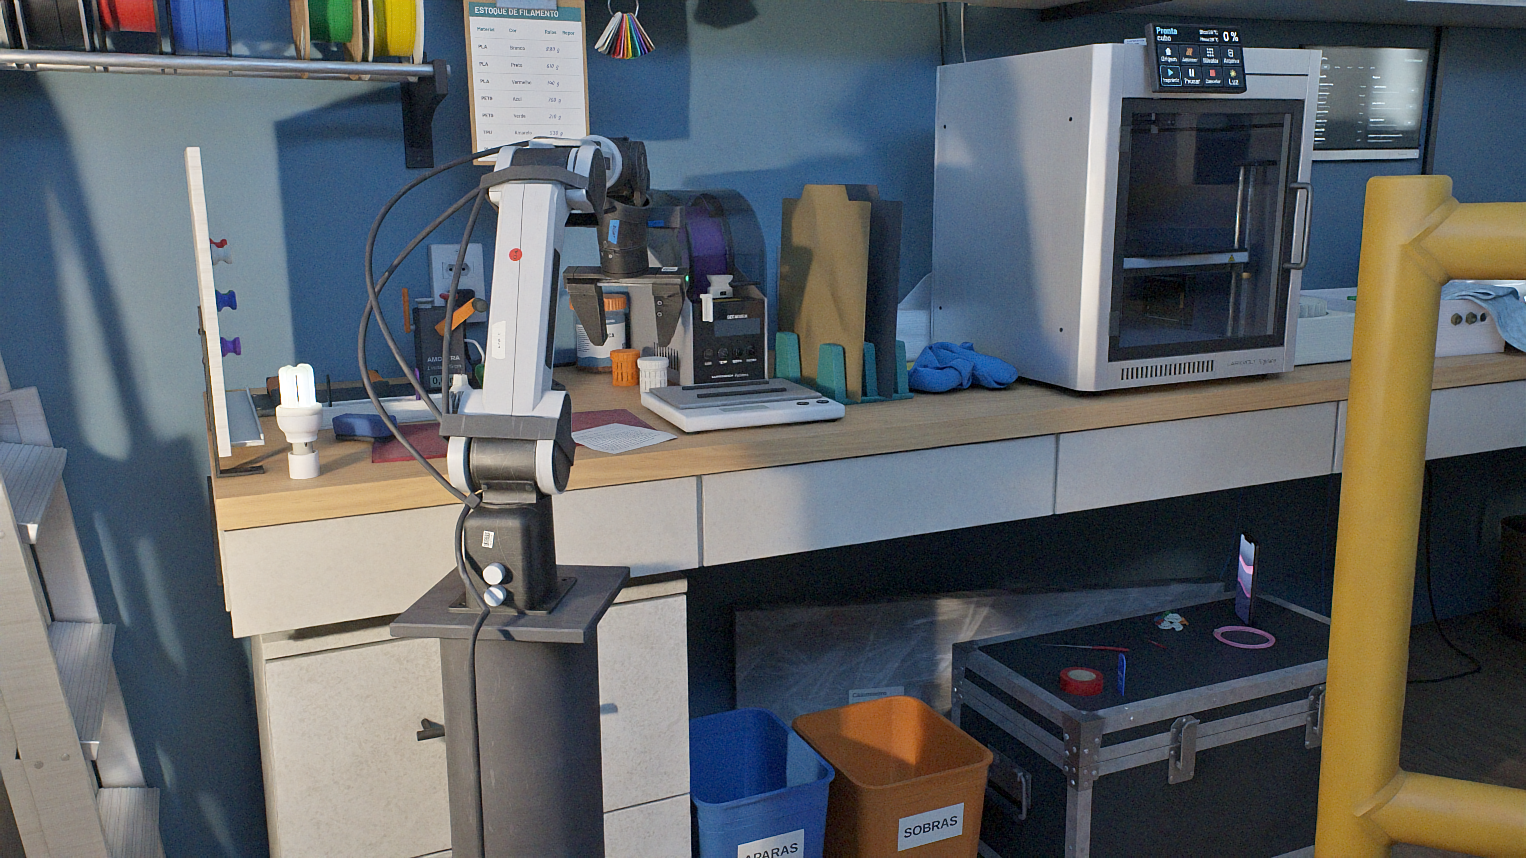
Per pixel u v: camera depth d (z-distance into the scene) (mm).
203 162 1728
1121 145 1603
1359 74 2573
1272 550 2752
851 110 2126
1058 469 1640
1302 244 1730
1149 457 1702
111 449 1746
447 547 1313
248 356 1797
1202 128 1928
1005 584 2457
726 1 1998
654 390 1608
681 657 1532
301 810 1369
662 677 1526
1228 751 1865
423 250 1871
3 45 1481
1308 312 1936
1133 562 2588
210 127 1724
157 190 1711
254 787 1914
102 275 1702
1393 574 1374
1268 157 1822
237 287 1774
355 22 1592
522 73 1647
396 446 1403
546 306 1089
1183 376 1724
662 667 1523
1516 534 2858
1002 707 1901
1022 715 1858
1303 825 1965
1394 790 1424
